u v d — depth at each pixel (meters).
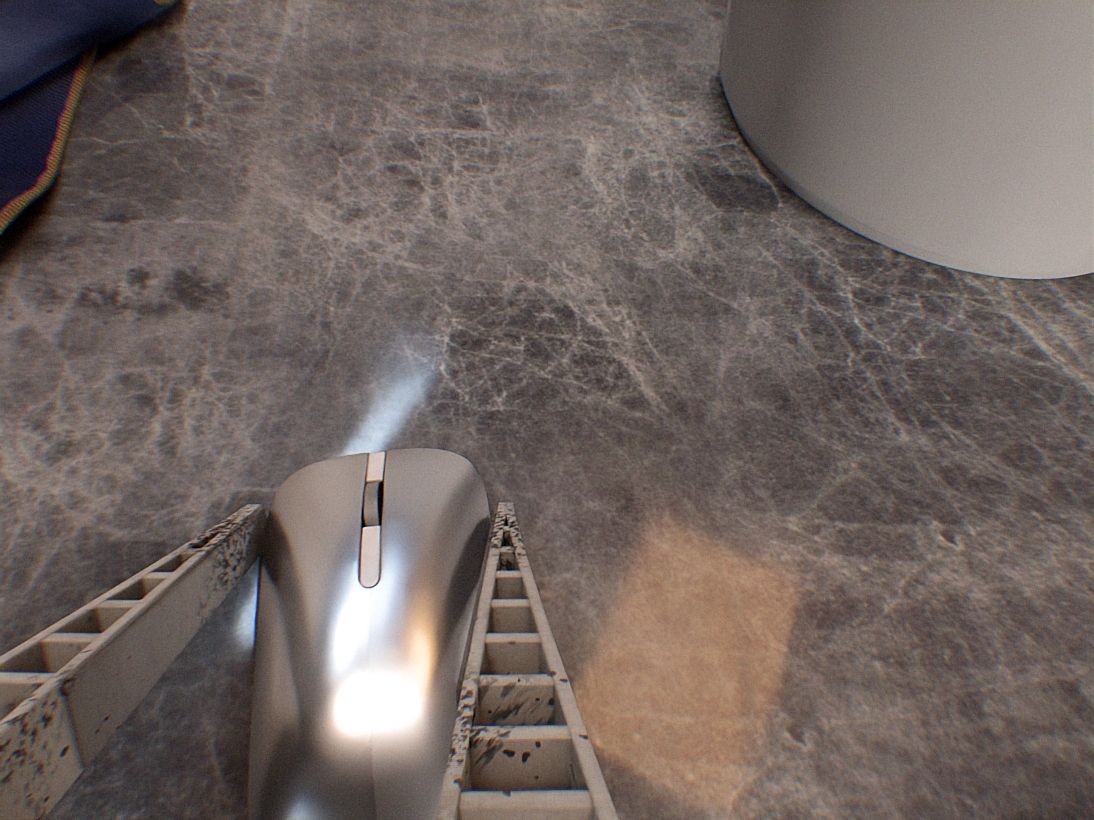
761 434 0.219
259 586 0.188
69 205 0.262
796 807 0.165
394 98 0.303
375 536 0.176
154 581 0.145
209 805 0.160
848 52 0.217
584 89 0.311
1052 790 0.168
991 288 0.257
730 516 0.204
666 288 0.250
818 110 0.240
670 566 0.196
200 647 0.179
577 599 0.190
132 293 0.240
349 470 0.194
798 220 0.271
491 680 0.110
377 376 0.226
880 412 0.225
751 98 0.272
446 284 0.247
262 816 0.148
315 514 0.182
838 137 0.240
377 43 0.325
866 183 0.245
